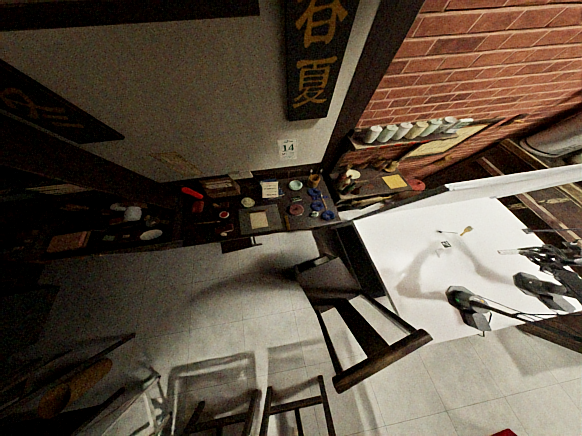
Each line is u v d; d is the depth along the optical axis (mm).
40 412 935
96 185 591
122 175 701
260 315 1354
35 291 1316
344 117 641
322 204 1000
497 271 897
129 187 719
